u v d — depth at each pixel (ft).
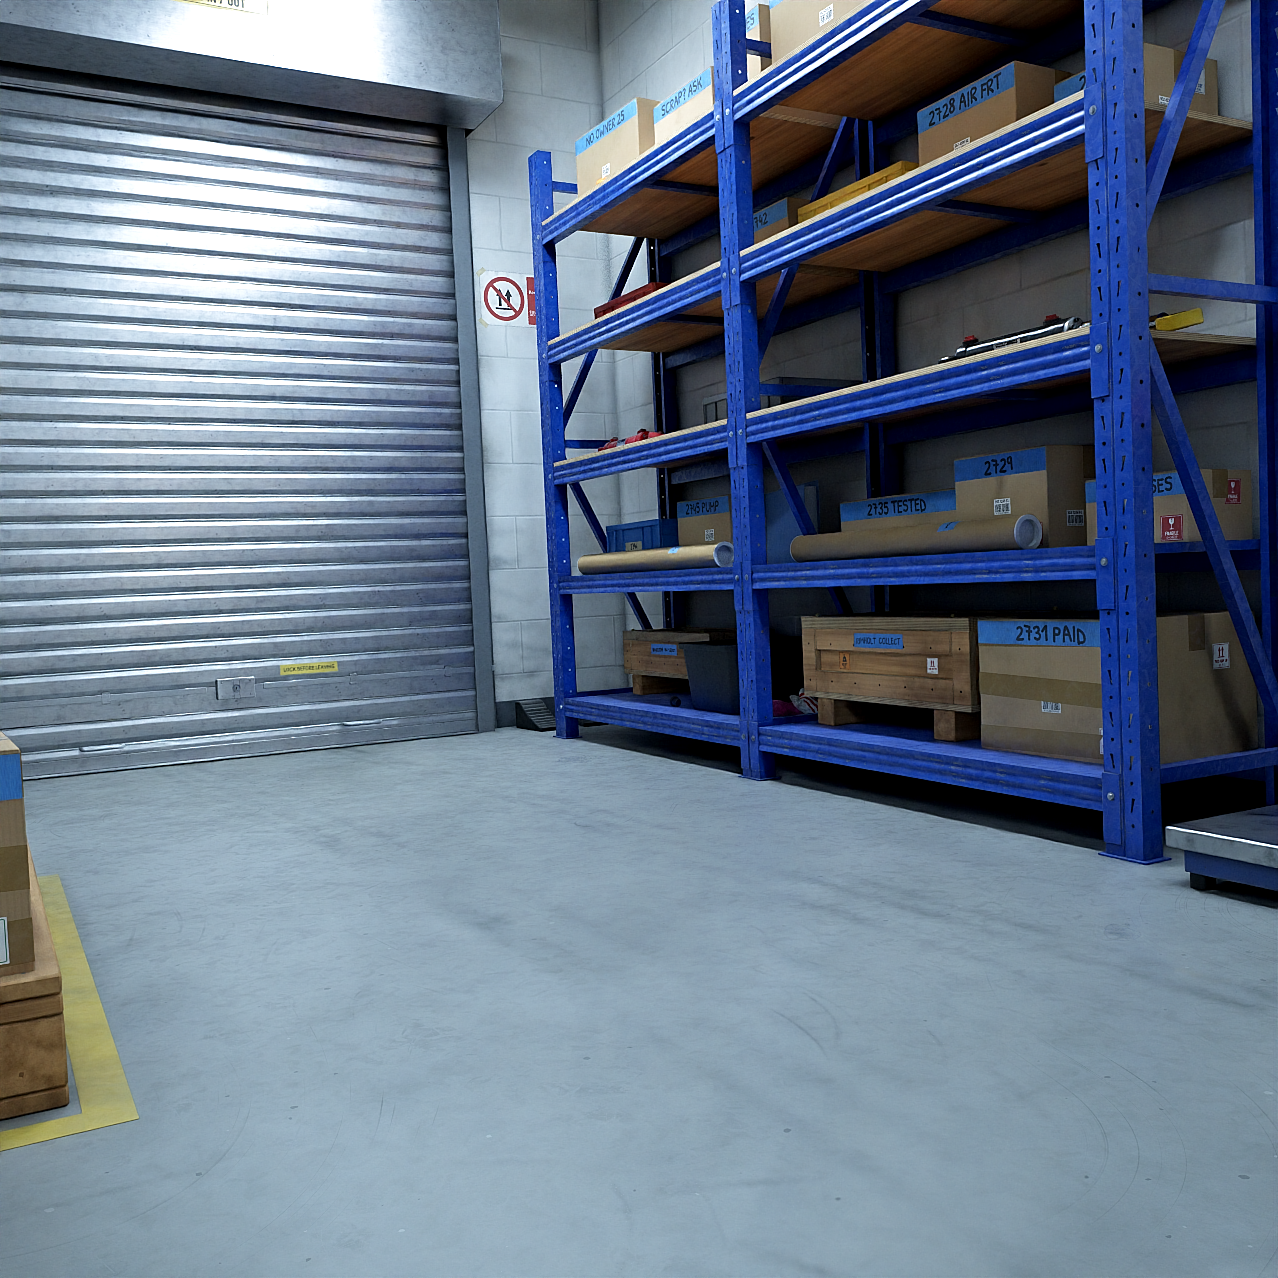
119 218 13.168
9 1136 4.127
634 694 14.109
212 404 13.597
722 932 6.103
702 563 11.666
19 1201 3.678
